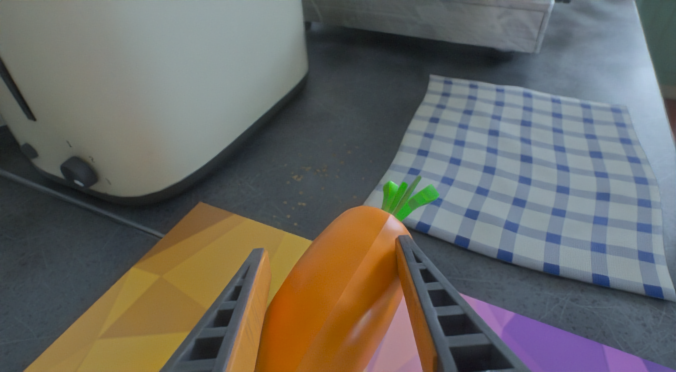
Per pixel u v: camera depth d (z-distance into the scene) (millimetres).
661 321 224
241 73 330
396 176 322
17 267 266
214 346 101
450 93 424
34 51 225
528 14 410
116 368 209
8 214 305
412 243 135
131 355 214
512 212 289
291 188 318
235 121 338
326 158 347
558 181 314
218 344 101
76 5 212
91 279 257
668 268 251
